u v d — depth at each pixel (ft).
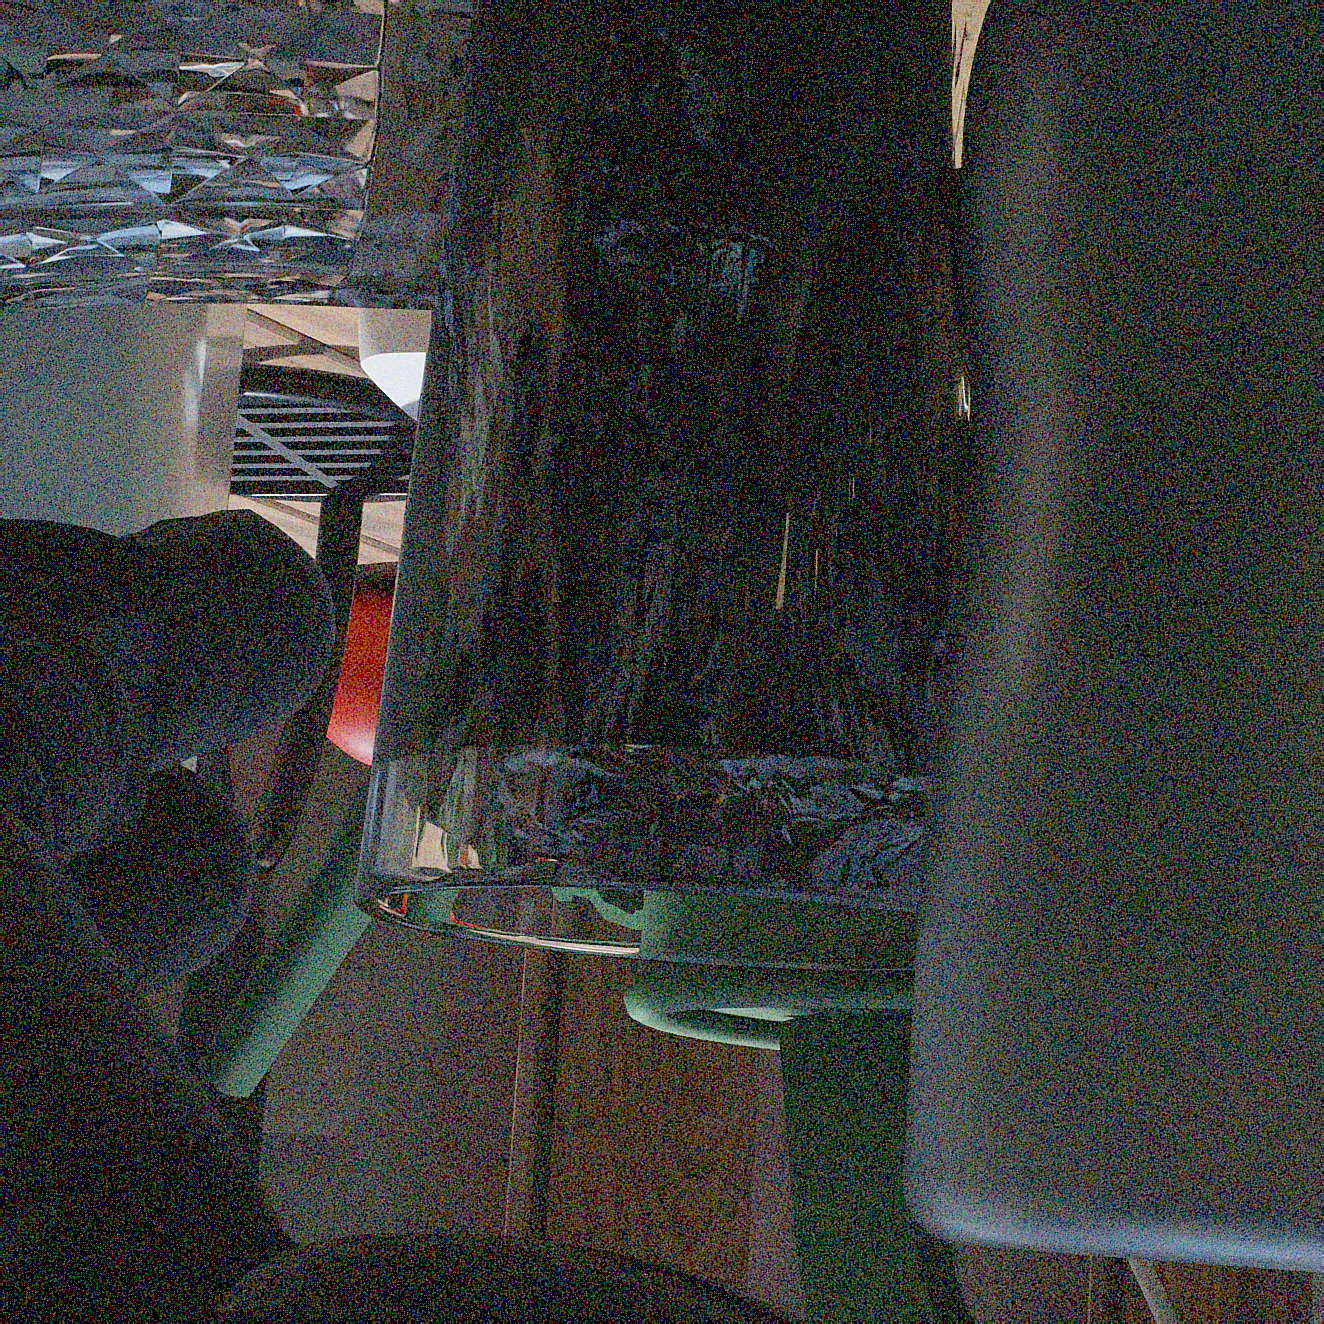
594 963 3.959
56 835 0.536
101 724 0.554
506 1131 8.427
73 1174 0.395
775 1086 8.021
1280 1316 10.451
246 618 0.609
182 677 0.594
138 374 1.575
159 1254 0.379
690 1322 0.351
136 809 0.596
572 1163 3.918
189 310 1.622
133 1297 0.370
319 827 6.244
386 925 6.165
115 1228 0.383
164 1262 0.378
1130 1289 5.527
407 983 6.220
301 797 2.346
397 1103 6.177
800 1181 1.457
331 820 6.232
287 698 0.625
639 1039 3.901
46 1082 0.408
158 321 1.591
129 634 0.572
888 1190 1.419
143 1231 0.383
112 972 0.449
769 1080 8.034
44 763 0.532
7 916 0.446
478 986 8.569
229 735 0.619
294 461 2.377
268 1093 6.068
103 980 0.440
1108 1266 5.572
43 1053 0.414
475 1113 8.492
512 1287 0.356
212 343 1.687
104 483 1.551
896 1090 1.427
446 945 6.342
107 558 0.592
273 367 2.173
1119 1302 5.607
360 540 2.708
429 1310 0.354
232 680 0.606
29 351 1.529
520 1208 3.955
